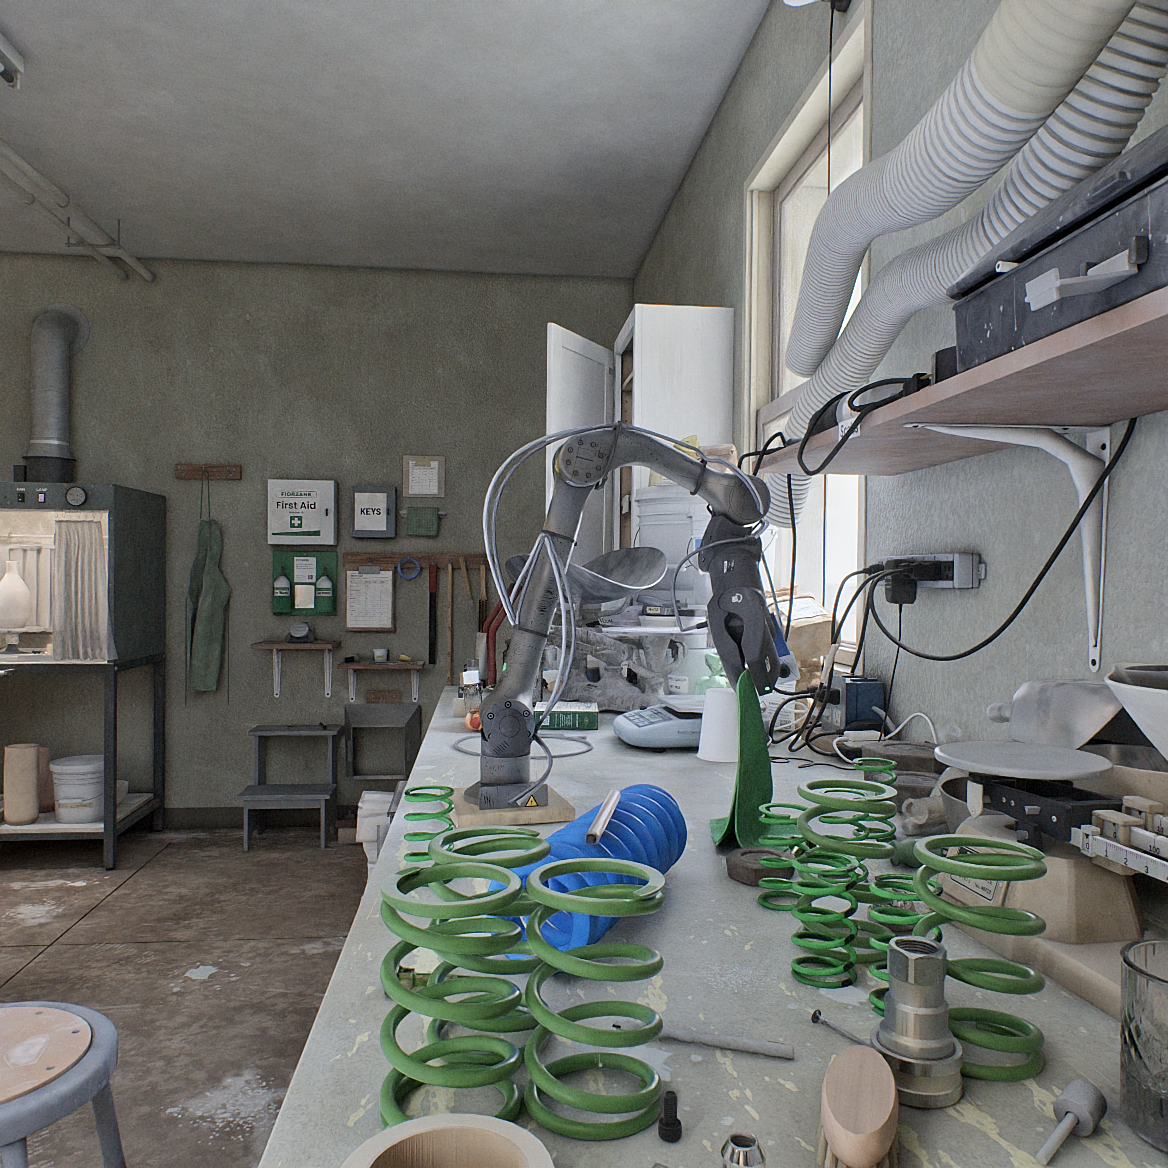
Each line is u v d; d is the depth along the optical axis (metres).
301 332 4.562
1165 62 0.814
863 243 1.232
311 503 4.459
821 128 2.258
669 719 1.694
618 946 0.590
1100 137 0.852
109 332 4.471
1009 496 1.295
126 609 4.010
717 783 1.425
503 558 4.676
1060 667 1.176
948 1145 0.521
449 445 4.641
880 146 1.735
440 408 4.634
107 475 4.478
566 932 0.788
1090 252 0.710
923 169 0.853
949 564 1.385
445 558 4.627
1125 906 0.768
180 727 4.527
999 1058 0.617
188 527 4.519
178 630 4.521
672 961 0.766
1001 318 0.838
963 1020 0.660
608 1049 0.623
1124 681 0.823
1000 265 0.821
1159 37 0.795
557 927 0.820
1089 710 0.934
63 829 3.872
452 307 4.634
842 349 1.568
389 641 4.624
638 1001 0.694
